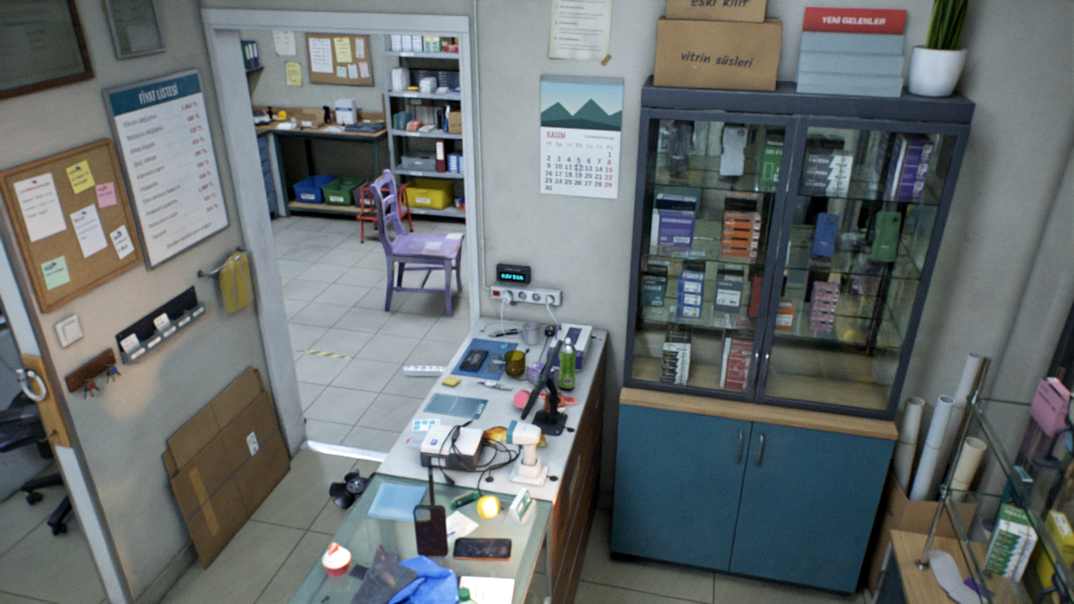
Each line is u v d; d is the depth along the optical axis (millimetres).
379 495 2102
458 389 2621
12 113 2108
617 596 2980
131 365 2662
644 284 2773
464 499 2074
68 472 2521
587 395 2605
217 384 3164
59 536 3254
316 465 3707
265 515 3382
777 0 2368
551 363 2301
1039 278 2478
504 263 3005
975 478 2827
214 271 2982
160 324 2768
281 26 2775
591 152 2717
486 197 2896
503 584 1817
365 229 6732
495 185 2866
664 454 2813
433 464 2217
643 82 2573
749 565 2954
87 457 2509
